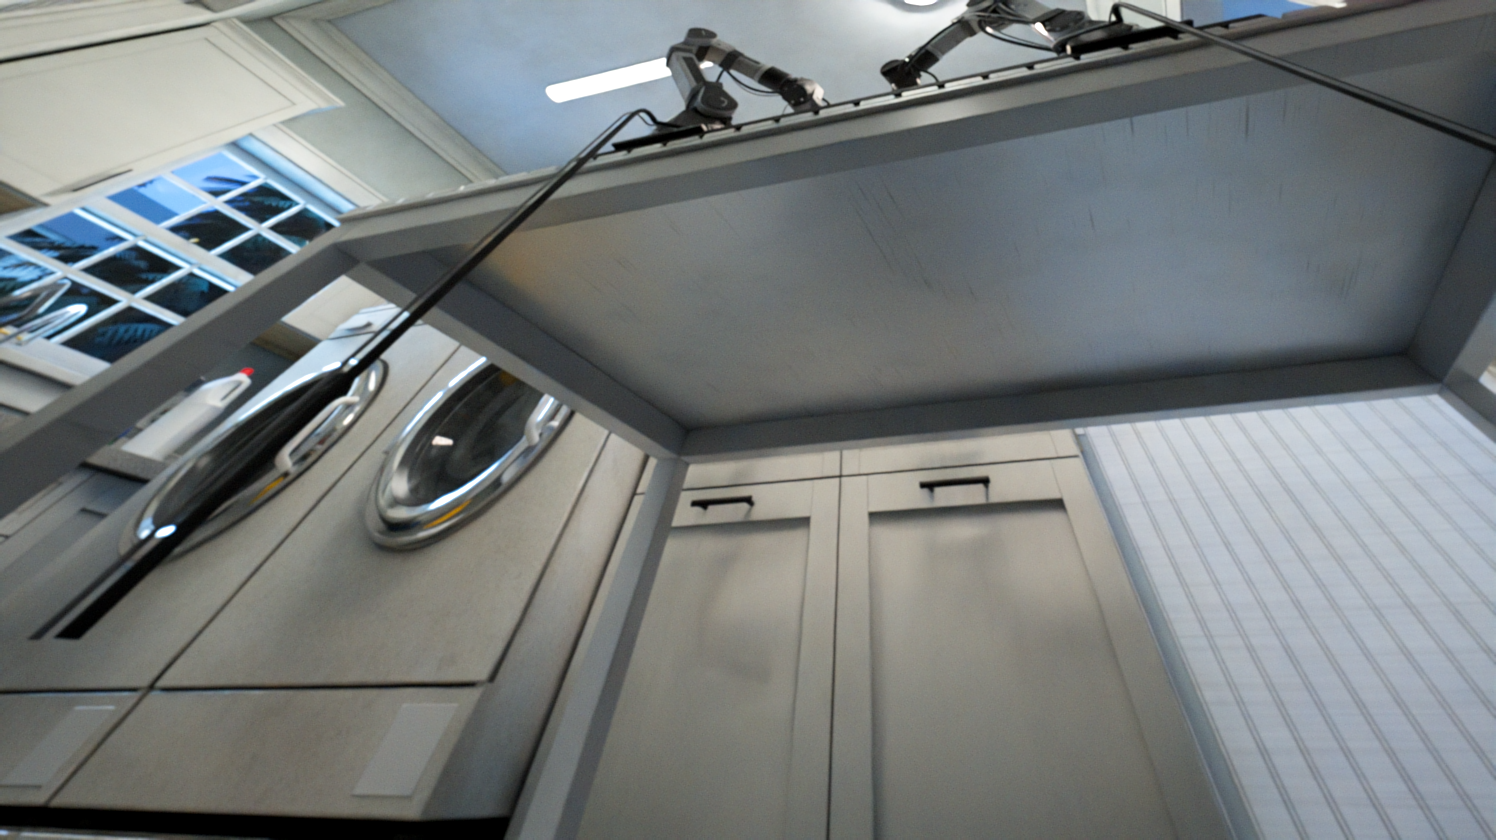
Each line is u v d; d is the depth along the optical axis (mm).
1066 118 392
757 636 682
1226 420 1115
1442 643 765
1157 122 452
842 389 770
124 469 1261
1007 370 729
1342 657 776
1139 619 600
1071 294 614
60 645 811
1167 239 550
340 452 1042
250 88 1980
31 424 327
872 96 491
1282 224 533
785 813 540
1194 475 1038
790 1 2408
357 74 2595
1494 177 480
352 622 727
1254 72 365
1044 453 794
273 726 638
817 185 505
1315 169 485
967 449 829
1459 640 763
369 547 829
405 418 1085
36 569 1132
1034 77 425
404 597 741
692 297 626
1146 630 591
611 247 568
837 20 2466
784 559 757
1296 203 513
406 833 541
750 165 426
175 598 835
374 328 1454
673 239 559
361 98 2590
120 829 615
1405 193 503
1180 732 519
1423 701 722
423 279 562
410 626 703
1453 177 489
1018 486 761
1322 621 814
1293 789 685
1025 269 585
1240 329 657
